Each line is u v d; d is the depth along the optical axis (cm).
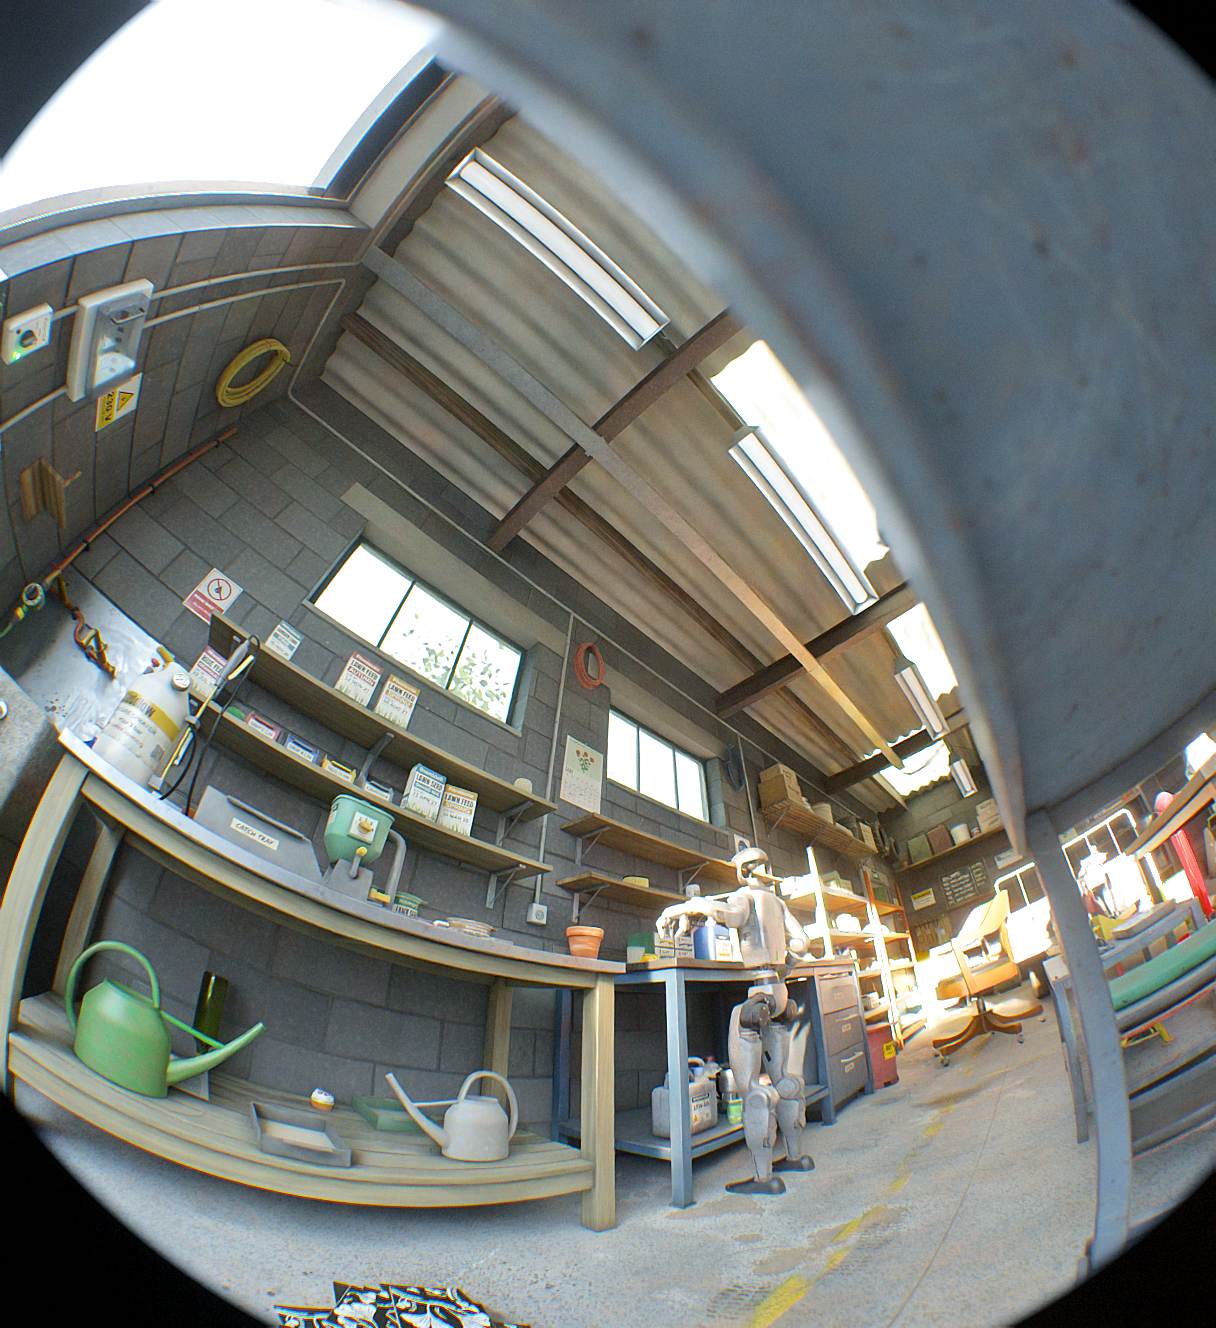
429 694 187.0
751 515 303.9
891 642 361.9
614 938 184.5
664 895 191.9
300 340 163.8
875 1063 160.4
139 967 47.4
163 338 72.8
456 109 104.3
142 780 51.7
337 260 136.5
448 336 217.2
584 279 165.7
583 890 181.0
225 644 111.9
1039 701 17.2
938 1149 57.4
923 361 8.0
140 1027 25.0
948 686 433.9
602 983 103.2
